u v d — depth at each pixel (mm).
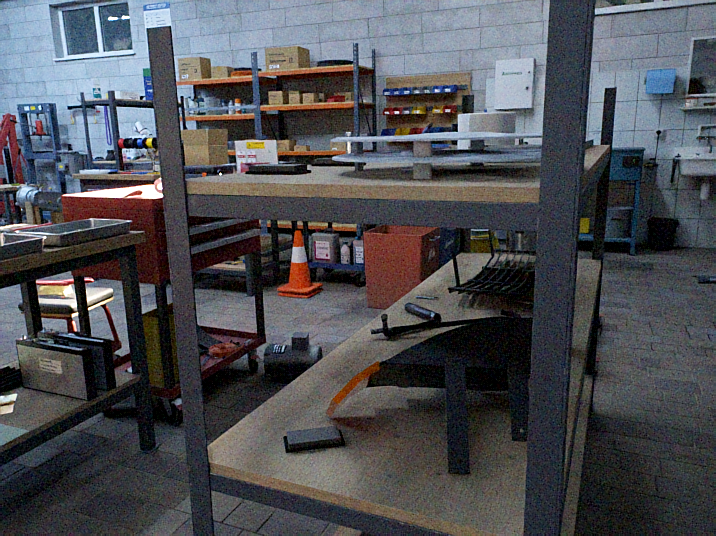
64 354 1869
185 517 1770
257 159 4385
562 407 661
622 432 2211
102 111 8126
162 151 812
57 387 1917
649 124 5488
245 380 2745
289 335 3350
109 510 1814
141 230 2148
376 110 6527
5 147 8545
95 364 1939
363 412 1059
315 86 6762
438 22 6060
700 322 3431
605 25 5465
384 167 1050
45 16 8170
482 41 5925
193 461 915
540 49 5727
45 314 2659
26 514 1807
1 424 1734
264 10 6822
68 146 7777
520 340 952
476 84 6036
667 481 1903
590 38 573
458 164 1093
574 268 624
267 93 7034
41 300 2686
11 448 1643
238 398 2560
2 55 8658
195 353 867
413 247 3617
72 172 7756
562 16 578
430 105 6256
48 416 1777
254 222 2700
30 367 1951
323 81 6710
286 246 5105
